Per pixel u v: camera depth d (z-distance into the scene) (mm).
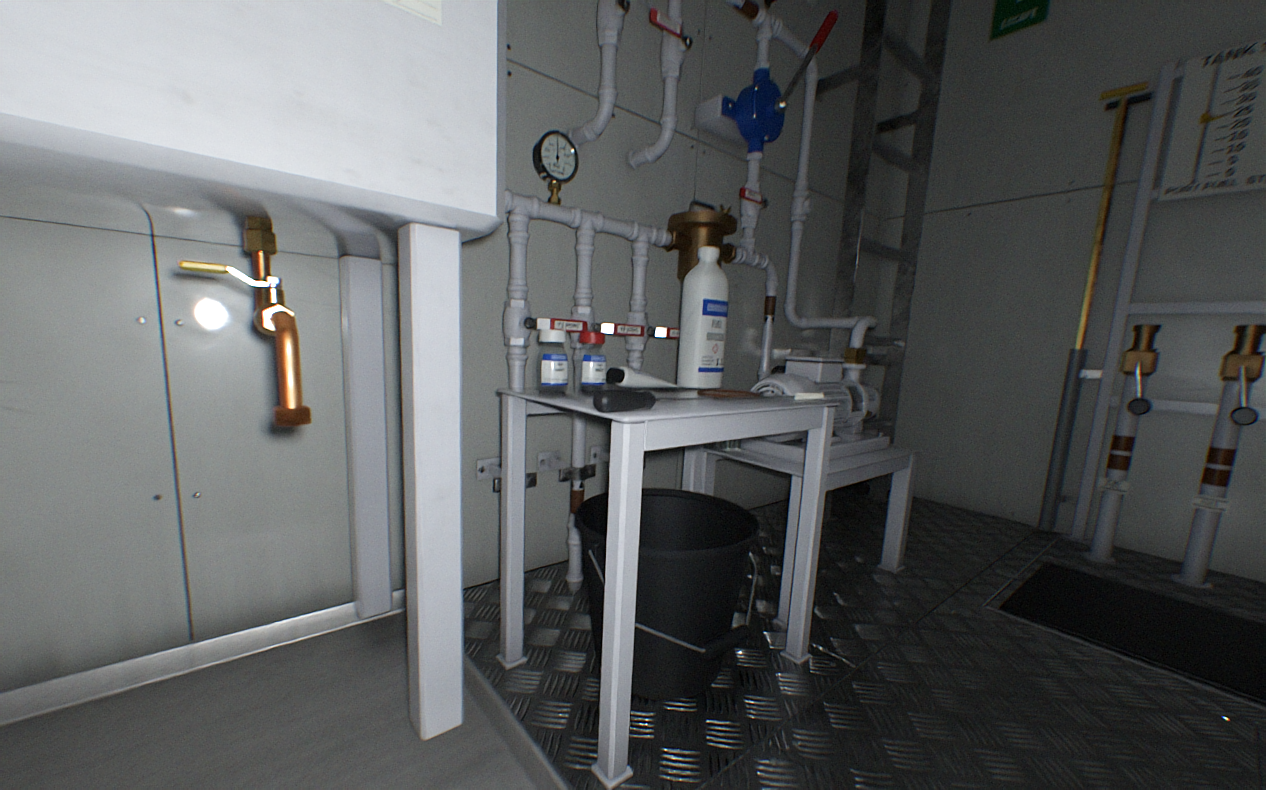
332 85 412
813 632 969
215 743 630
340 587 913
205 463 765
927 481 1901
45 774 576
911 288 1763
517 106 986
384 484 817
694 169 1303
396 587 977
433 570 561
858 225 1484
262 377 794
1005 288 1677
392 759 619
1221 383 1331
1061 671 884
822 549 1380
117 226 607
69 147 335
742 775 637
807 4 1488
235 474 790
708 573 707
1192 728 759
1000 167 1666
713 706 757
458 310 535
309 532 868
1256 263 1274
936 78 1663
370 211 467
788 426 744
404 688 743
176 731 645
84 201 483
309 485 857
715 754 668
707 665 770
